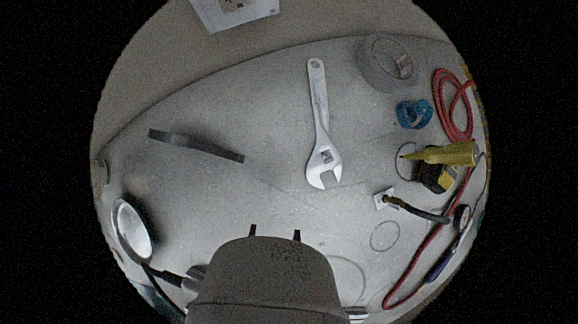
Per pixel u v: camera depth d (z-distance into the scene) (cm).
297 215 29.3
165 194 28.6
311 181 28.0
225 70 29.0
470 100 31.0
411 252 30.0
